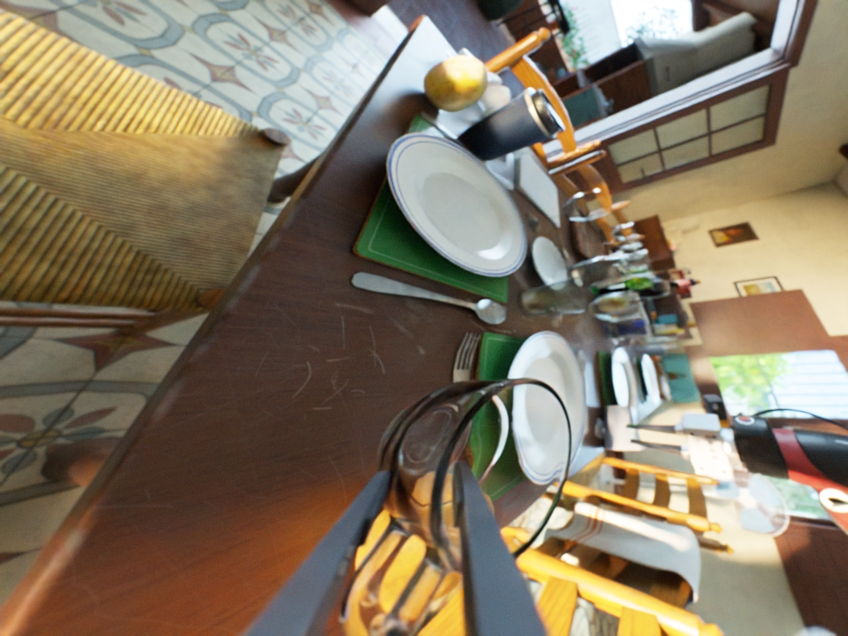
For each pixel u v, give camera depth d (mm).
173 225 346
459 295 324
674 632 348
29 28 298
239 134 434
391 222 264
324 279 203
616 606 382
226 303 158
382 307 236
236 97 796
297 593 53
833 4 1441
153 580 114
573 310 645
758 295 2543
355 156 257
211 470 134
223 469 137
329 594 56
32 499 415
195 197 370
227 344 151
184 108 387
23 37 294
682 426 469
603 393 644
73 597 100
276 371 165
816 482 363
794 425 2085
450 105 381
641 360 1169
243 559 135
